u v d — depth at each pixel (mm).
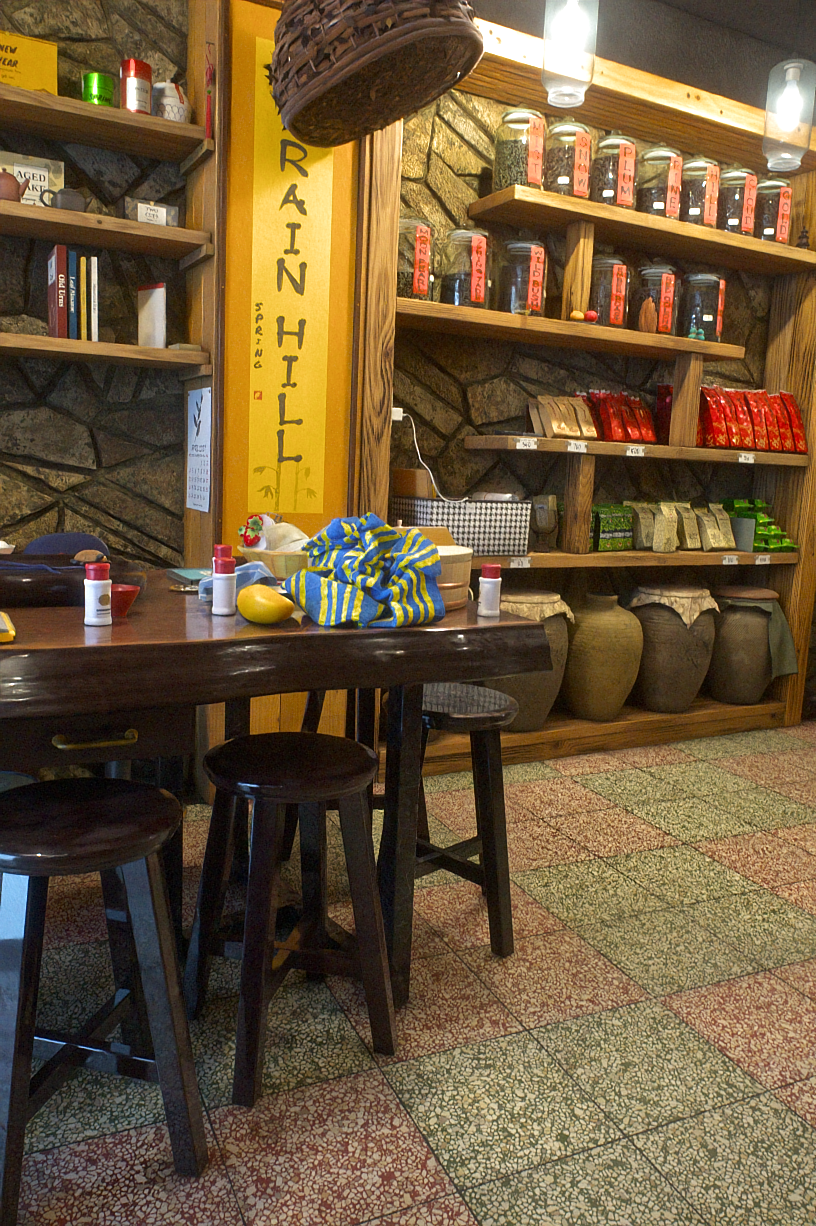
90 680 1283
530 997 1836
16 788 1384
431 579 1639
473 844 2166
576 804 2916
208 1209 1282
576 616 3434
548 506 3447
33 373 2633
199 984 1692
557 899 2263
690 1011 1812
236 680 1384
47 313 2622
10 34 2347
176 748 1398
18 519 2666
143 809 1330
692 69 3487
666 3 3383
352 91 2193
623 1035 1725
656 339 3302
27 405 2651
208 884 1657
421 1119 1479
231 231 2525
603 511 3455
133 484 2811
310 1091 1533
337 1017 1742
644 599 3598
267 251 2581
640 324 3319
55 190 2519
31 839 1209
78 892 2188
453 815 2779
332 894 2237
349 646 1501
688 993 1875
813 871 2490
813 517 3817
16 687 1242
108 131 2455
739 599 3762
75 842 1204
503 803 1986
